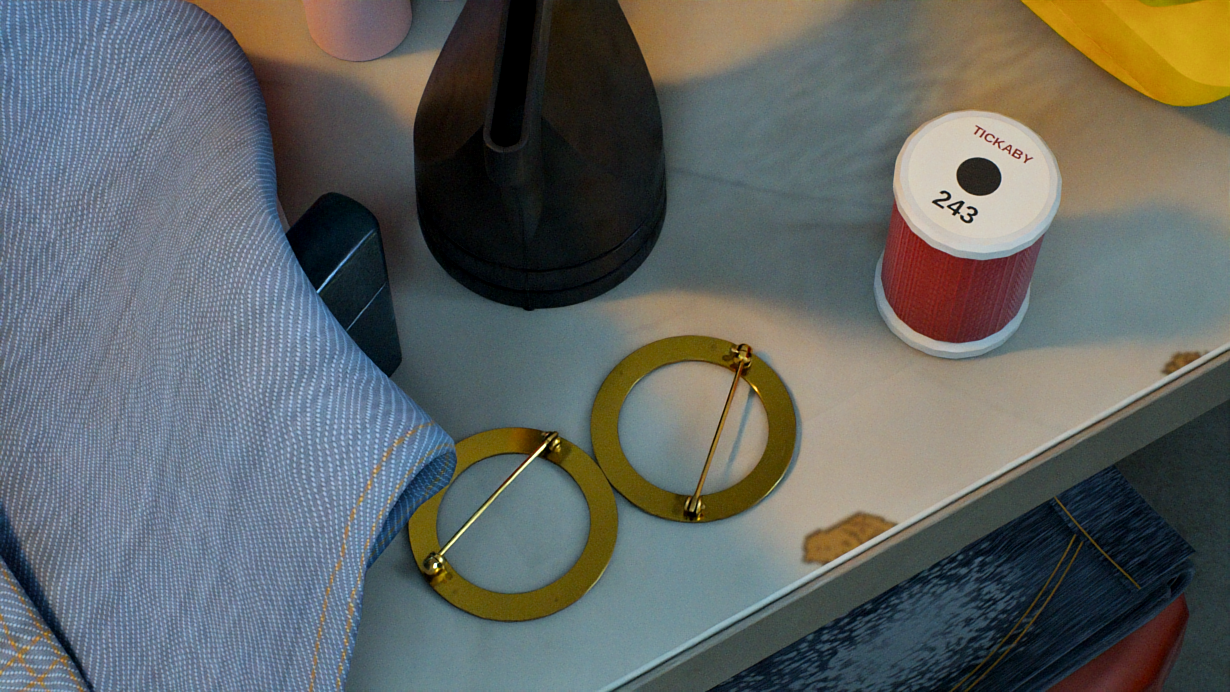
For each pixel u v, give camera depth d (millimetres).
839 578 468
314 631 402
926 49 520
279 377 401
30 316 475
